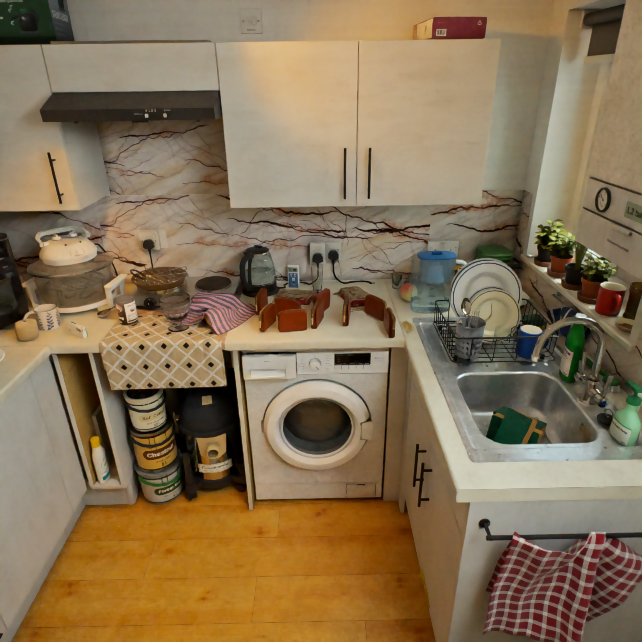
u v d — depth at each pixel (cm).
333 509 230.3
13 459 170.3
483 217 231.2
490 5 194.6
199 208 227.5
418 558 187.2
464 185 192.4
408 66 174.2
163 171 220.1
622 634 143.7
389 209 229.0
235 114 180.1
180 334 194.0
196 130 212.9
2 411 164.8
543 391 167.1
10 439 168.8
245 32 196.7
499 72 205.0
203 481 233.7
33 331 189.4
